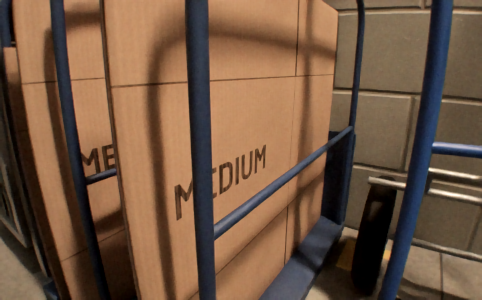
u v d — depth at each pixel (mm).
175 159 271
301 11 466
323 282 603
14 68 365
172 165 269
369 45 672
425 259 663
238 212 270
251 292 477
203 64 188
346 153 703
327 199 788
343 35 699
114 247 457
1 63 448
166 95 247
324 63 610
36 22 305
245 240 426
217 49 296
